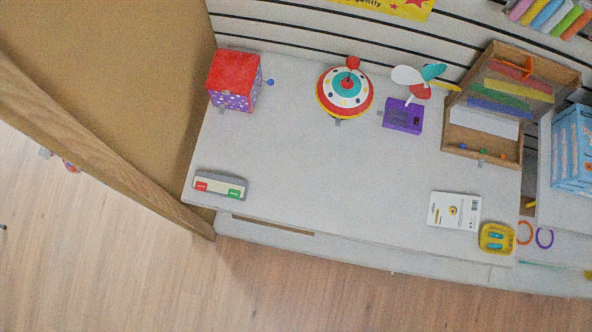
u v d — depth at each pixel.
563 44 0.823
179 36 0.951
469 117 1.175
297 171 1.148
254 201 1.126
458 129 1.175
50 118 0.500
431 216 1.108
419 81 0.952
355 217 1.115
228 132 1.178
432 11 0.884
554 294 1.747
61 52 0.511
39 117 0.474
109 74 0.670
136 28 0.723
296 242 1.799
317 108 1.198
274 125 1.184
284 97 1.207
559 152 1.010
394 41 1.046
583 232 0.996
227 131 1.179
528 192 1.438
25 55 0.433
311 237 1.805
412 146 1.169
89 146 0.627
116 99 0.720
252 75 1.081
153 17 0.781
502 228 1.076
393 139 1.174
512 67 0.862
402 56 1.105
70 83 0.556
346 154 1.162
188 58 1.054
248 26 1.136
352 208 1.121
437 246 1.092
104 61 0.641
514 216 1.112
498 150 1.159
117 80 0.706
